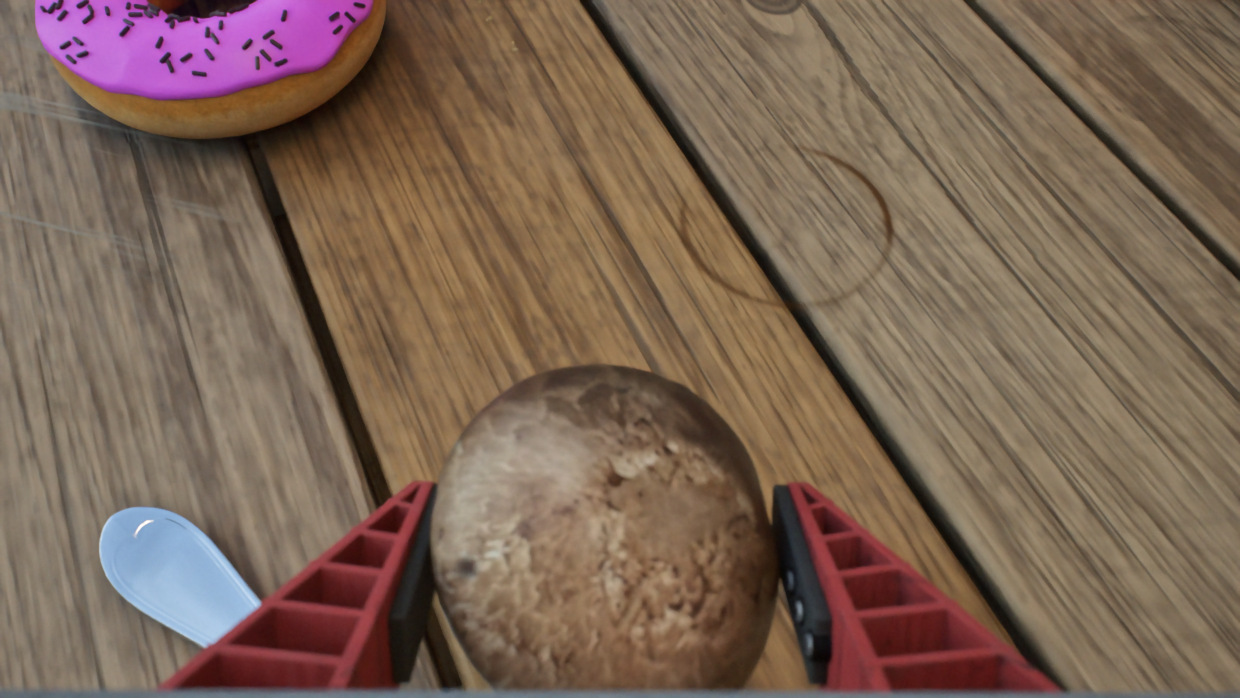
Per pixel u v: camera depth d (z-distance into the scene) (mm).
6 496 253
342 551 125
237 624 108
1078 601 242
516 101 330
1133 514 254
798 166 316
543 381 133
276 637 113
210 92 290
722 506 127
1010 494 256
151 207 304
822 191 311
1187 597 242
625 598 118
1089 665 233
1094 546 249
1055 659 235
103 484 255
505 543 121
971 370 276
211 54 289
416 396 270
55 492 253
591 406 128
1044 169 317
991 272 295
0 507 251
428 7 354
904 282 292
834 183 313
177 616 232
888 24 353
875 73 339
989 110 331
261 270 292
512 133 322
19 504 251
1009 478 259
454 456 129
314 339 281
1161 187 316
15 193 306
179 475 256
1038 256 298
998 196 311
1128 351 280
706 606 121
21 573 242
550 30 349
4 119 323
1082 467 261
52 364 274
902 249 299
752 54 344
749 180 313
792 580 128
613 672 118
